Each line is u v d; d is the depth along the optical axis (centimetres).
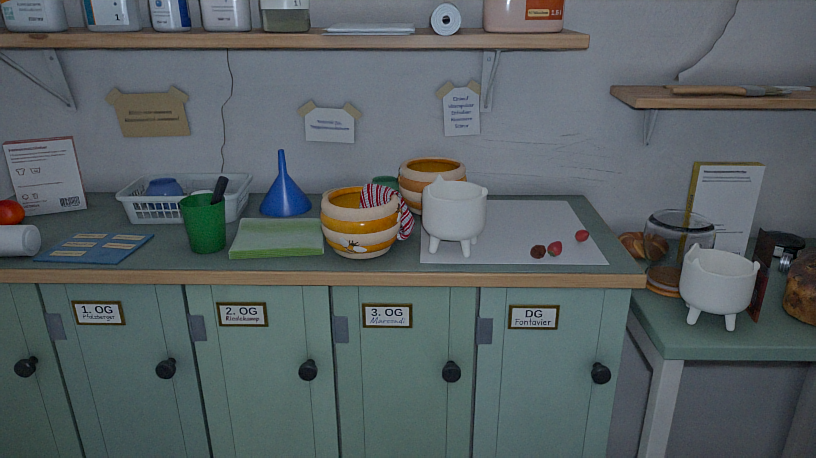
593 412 105.9
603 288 96.4
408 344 101.2
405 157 127.1
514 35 93.1
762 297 96.4
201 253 100.0
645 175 127.8
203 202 103.0
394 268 95.0
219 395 105.9
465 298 97.5
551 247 97.7
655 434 99.8
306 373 99.9
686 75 117.1
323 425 108.1
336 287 97.2
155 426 108.9
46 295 98.7
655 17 110.7
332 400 105.9
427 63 116.8
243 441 109.9
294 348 101.9
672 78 117.4
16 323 101.0
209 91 120.4
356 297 97.8
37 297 98.9
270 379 104.5
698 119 121.8
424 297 97.6
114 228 111.1
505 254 99.6
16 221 111.0
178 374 104.4
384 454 110.5
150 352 102.7
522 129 123.4
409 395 105.2
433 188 101.4
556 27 96.0
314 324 99.9
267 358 102.8
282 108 122.1
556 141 124.5
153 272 94.7
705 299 93.3
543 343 100.6
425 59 116.4
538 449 109.3
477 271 94.2
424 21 112.1
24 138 126.5
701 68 116.3
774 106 102.7
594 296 97.0
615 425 154.3
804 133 122.6
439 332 100.1
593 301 97.3
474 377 106.0
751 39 112.9
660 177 127.9
